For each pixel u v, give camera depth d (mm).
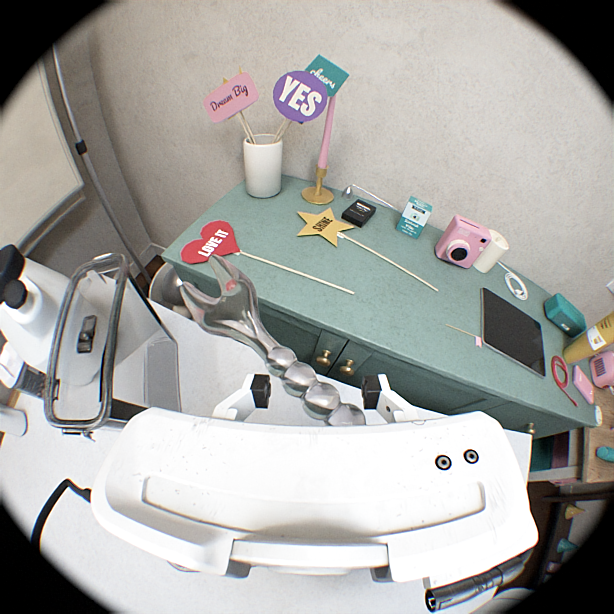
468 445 81
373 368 531
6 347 217
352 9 245
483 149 402
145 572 175
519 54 171
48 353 230
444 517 56
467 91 313
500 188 451
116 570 154
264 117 557
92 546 167
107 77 459
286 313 438
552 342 447
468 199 525
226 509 65
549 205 394
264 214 561
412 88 367
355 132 517
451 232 477
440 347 409
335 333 426
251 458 86
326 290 452
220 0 248
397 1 197
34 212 408
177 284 1008
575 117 190
